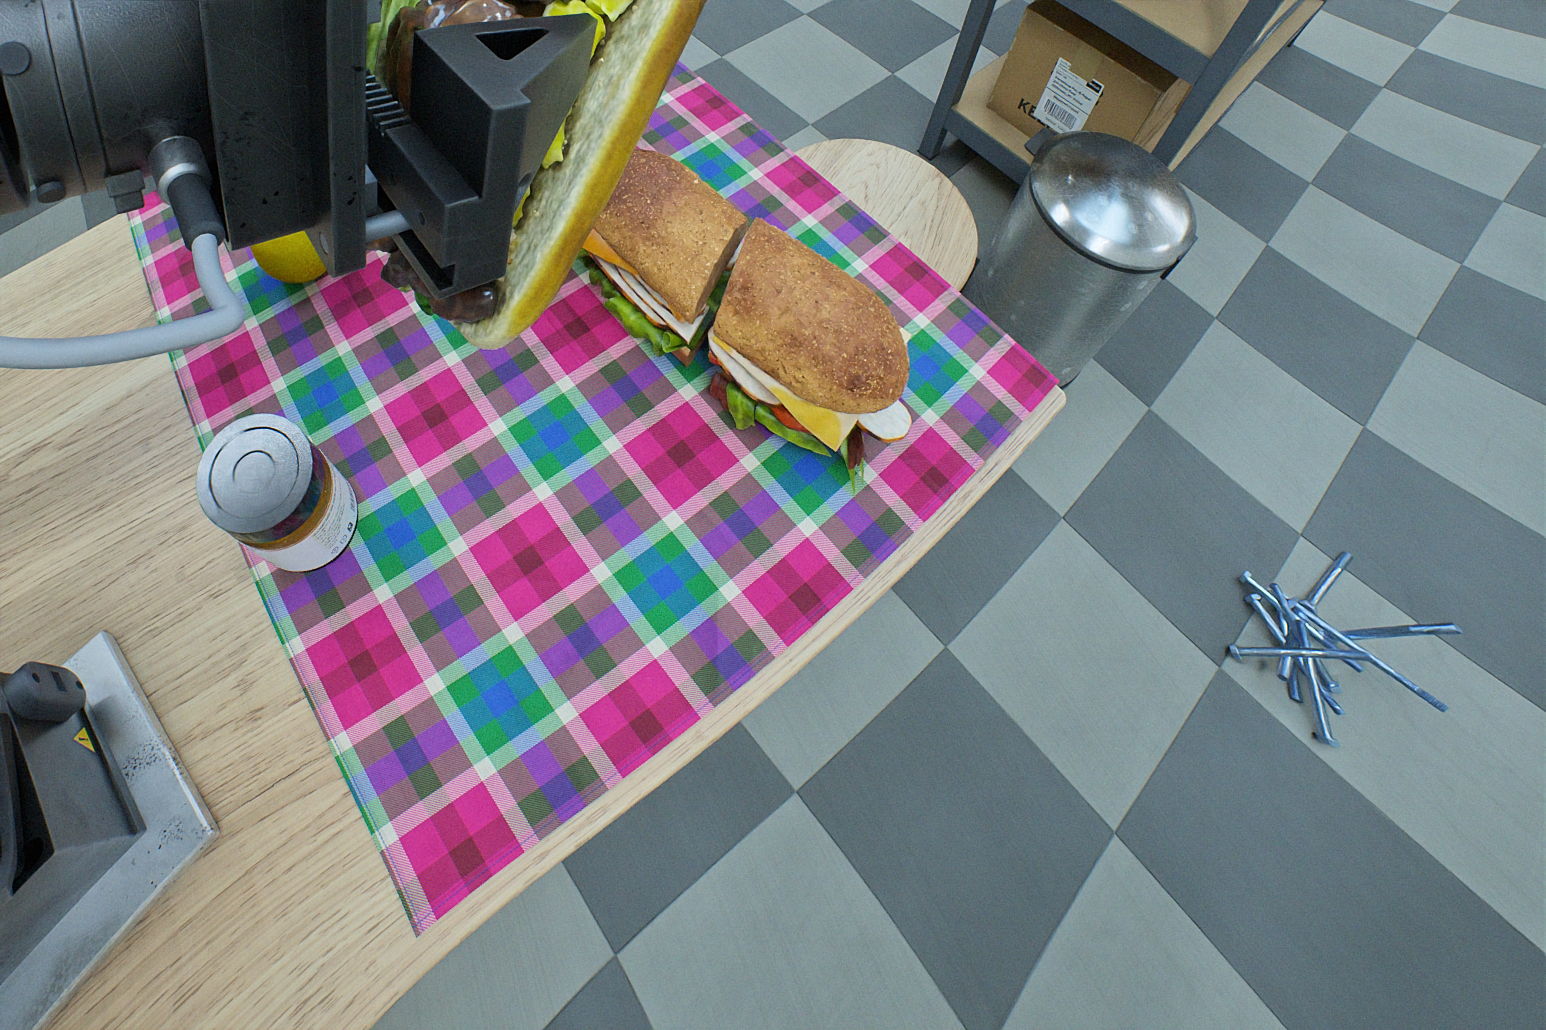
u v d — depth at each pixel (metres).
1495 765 0.851
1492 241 1.388
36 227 1.594
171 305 0.549
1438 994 0.740
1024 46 1.339
